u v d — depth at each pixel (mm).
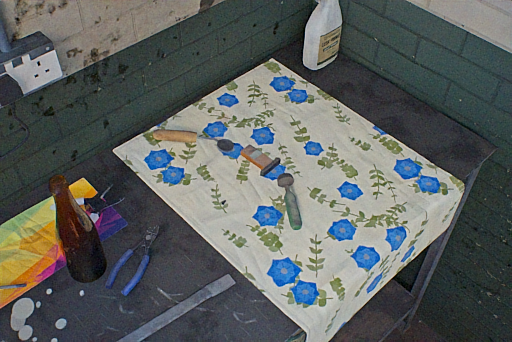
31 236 1171
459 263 1726
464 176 1299
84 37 1150
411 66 1477
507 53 1255
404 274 1968
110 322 1046
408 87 1521
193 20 1338
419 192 1263
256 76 1528
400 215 1216
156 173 1291
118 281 1104
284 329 1042
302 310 1062
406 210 1225
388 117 1428
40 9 1049
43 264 1125
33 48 1033
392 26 1457
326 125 1403
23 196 1242
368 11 1491
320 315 1064
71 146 1290
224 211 1220
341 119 1418
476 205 1553
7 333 1029
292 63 1569
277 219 1208
